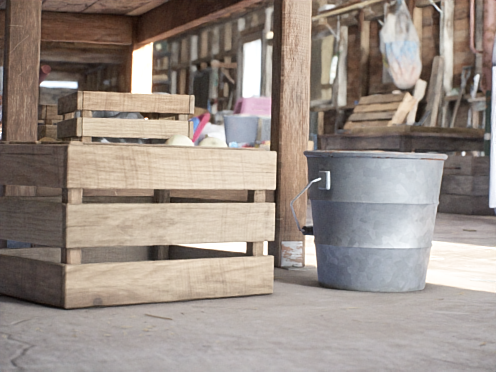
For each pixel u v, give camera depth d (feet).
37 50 7.871
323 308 6.152
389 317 5.839
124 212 5.988
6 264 6.189
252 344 4.866
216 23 56.160
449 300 6.638
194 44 60.395
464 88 32.715
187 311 5.885
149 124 8.906
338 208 7.025
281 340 4.997
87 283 5.844
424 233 7.094
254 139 29.591
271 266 6.713
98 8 12.632
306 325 5.484
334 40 41.919
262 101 37.821
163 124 8.937
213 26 56.644
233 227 6.504
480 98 28.772
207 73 57.509
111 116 9.230
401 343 4.979
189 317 5.660
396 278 7.016
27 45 7.848
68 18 12.988
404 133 19.978
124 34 13.200
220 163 6.423
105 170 5.898
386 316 5.876
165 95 8.935
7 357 4.344
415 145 20.197
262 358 4.519
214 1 10.286
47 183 5.884
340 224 7.030
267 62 49.012
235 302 6.323
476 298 6.764
